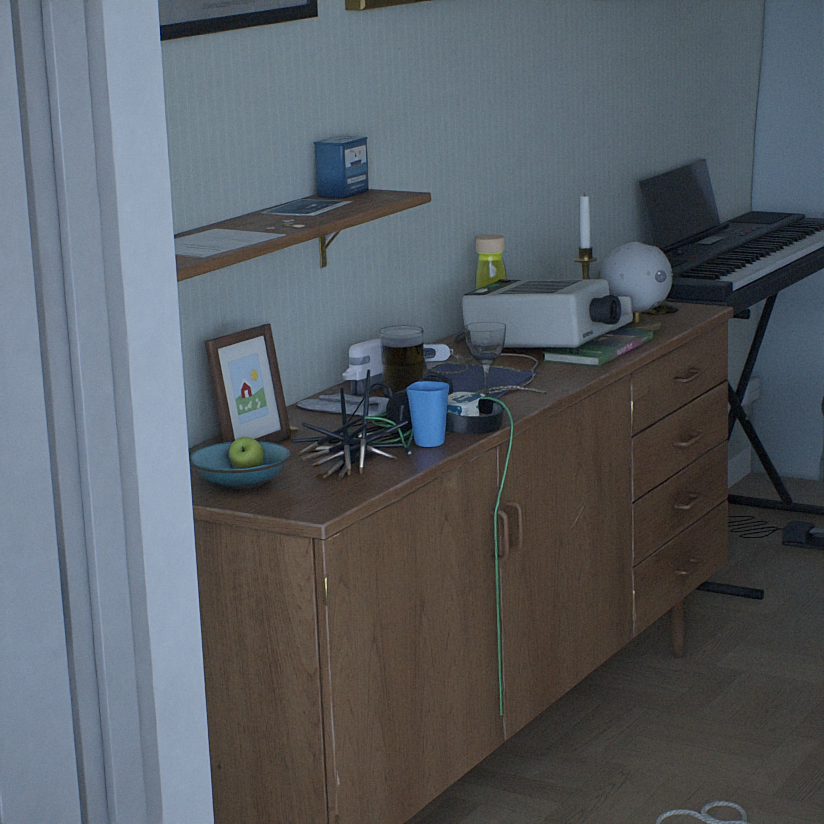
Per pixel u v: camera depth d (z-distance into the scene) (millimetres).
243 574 3121
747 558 5117
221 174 3480
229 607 3152
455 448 3376
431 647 3352
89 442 1915
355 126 3832
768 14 5558
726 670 4424
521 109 4402
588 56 4659
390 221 3977
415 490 3254
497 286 4043
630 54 4854
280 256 3660
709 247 4949
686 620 4720
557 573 3741
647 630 4669
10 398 1789
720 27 5316
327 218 3472
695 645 4570
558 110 4556
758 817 3747
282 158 3634
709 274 4664
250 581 3117
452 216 4188
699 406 4256
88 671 1968
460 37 4141
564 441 3710
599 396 3821
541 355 3983
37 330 1808
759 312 5743
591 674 4430
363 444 3262
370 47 3850
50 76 1826
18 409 1799
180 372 2047
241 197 3537
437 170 4116
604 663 4488
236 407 3384
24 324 1793
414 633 3298
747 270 4746
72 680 1956
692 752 4028
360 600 3140
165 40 3309
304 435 3488
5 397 1783
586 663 3893
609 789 3883
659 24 4981
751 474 5802
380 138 3914
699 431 4270
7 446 1792
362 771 3198
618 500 3945
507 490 3532
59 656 1881
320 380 3817
